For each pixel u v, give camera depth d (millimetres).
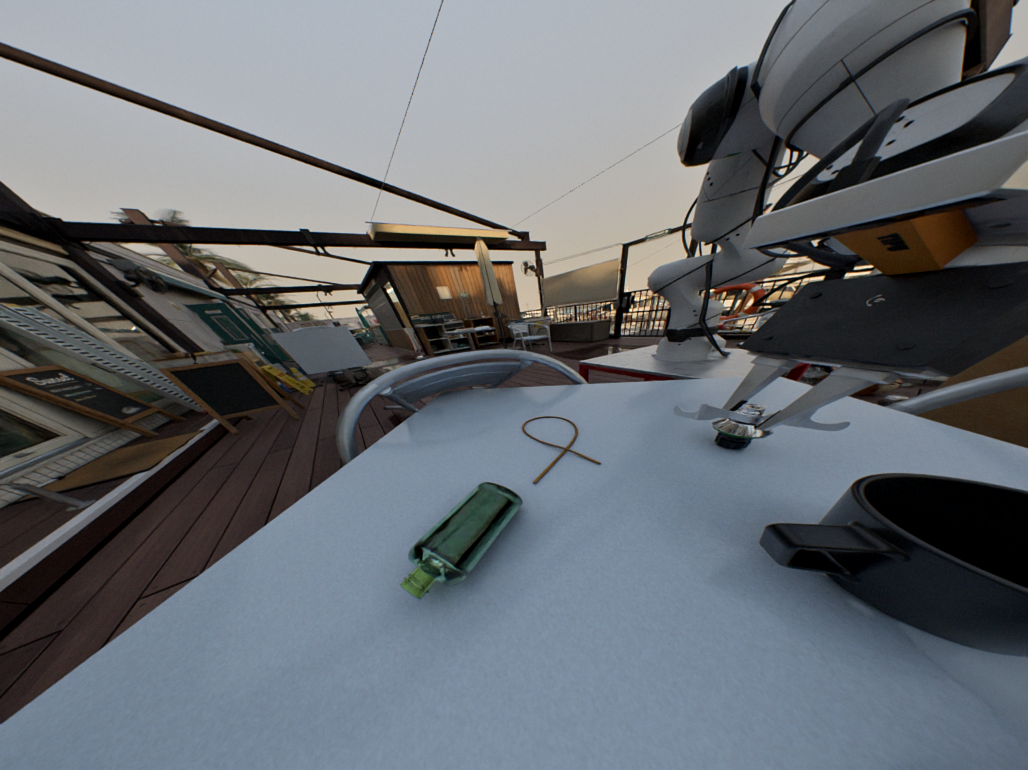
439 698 112
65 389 1569
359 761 98
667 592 143
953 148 143
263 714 114
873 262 158
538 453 298
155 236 2668
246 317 5068
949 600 96
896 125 160
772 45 246
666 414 359
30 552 793
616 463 263
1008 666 103
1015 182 89
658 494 215
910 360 152
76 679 134
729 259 515
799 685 104
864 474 211
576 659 120
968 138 139
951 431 252
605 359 838
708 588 142
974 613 93
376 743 102
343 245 3479
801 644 116
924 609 106
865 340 170
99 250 2932
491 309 5867
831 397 191
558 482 244
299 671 127
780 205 167
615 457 273
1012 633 89
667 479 231
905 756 87
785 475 220
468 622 139
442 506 230
